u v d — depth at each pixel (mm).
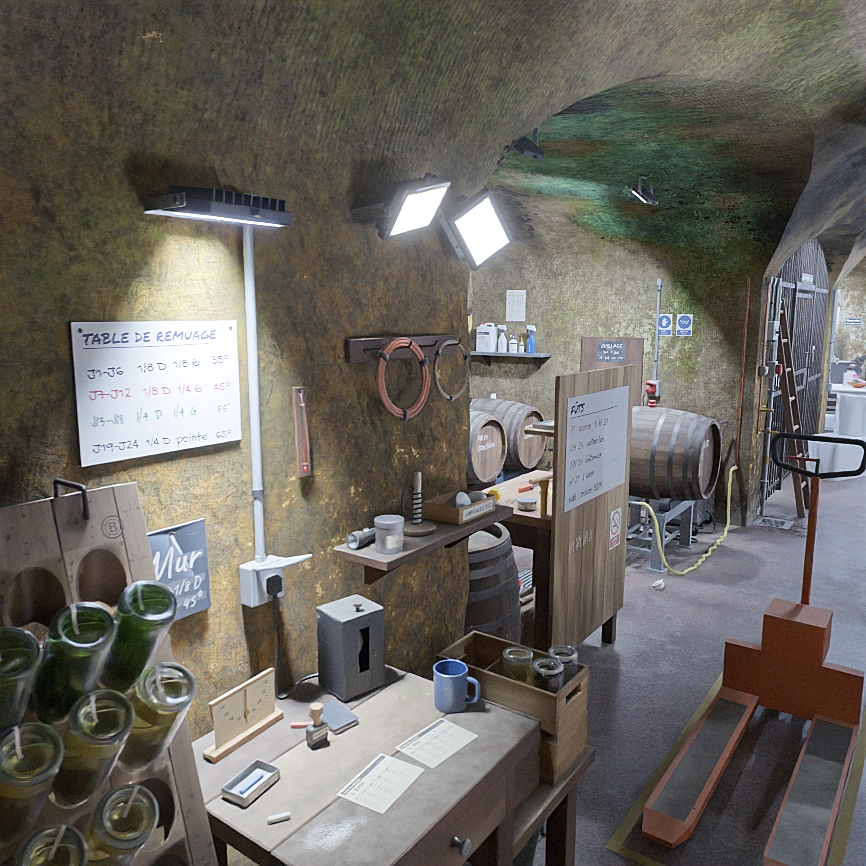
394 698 1685
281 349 1677
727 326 5839
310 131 1628
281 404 1690
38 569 1117
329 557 1875
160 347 1408
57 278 1245
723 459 5992
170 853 1204
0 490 1206
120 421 1355
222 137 1459
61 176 1234
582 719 2144
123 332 1343
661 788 2548
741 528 5921
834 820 2388
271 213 1380
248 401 1609
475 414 5954
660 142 4213
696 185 4930
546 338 6811
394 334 2013
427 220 1909
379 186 1886
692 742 2821
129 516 1245
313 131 1635
